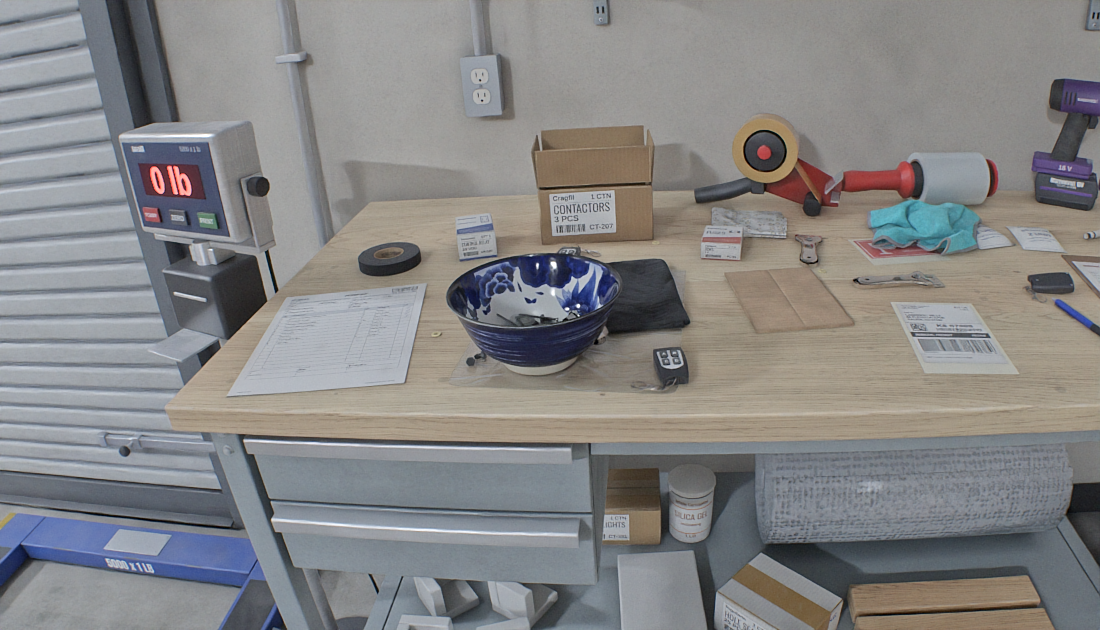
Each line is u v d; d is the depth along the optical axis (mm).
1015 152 1332
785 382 777
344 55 1394
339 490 880
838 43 1287
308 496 891
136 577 1743
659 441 755
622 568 1362
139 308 1649
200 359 1675
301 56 1374
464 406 780
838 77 1316
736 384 782
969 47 1256
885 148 1365
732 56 1323
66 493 1982
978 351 798
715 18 1295
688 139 1404
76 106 1431
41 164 1503
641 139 1239
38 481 1977
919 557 1353
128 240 1569
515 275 904
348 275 1134
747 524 1496
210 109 1469
